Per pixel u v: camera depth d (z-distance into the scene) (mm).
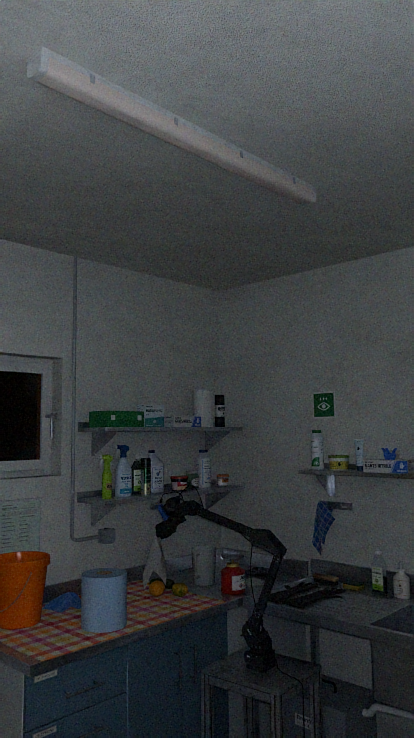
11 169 2146
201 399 3598
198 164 2124
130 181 2260
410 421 3045
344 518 3264
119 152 2026
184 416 3420
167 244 3019
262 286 3771
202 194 2391
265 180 2117
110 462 3272
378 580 2987
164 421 3398
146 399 3496
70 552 3045
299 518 3462
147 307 3560
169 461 3587
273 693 2338
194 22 1389
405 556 3014
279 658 2670
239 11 1355
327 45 1478
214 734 2783
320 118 1822
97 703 2347
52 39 1443
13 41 1448
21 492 2876
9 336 2897
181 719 2645
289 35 1439
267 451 3654
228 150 1953
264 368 3714
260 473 3679
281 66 1560
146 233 2849
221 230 2820
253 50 1494
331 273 3429
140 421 3200
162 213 2593
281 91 1675
